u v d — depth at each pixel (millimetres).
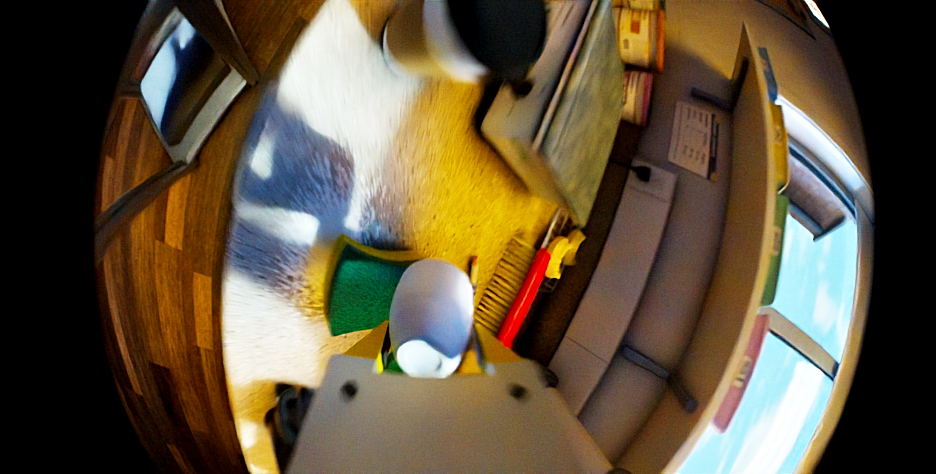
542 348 553
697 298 376
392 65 135
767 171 167
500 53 79
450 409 64
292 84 93
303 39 85
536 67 180
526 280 320
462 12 66
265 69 466
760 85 161
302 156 116
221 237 507
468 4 63
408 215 200
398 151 171
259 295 112
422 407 62
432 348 98
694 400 215
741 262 231
